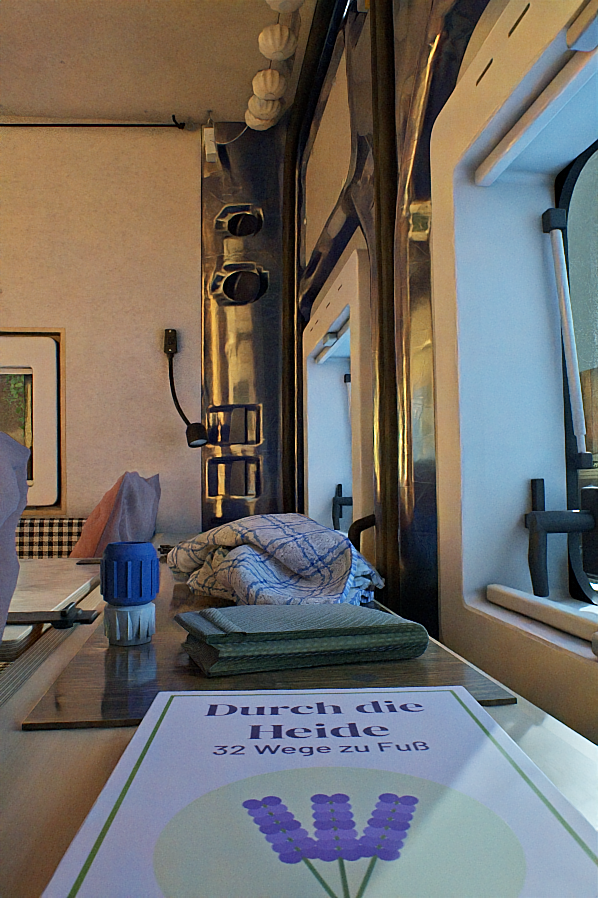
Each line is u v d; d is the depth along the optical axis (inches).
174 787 7.17
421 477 26.95
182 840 6.06
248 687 12.78
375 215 32.16
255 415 61.13
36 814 7.97
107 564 16.30
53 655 15.79
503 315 22.23
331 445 54.88
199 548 24.28
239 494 60.87
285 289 59.98
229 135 59.33
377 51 31.62
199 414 62.30
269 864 5.66
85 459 61.09
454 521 22.24
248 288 62.48
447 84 24.25
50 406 60.60
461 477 21.78
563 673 15.29
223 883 5.38
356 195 35.82
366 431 36.10
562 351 22.44
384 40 30.98
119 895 5.20
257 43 49.42
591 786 8.55
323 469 54.69
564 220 21.94
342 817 6.48
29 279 59.62
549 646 15.96
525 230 22.50
